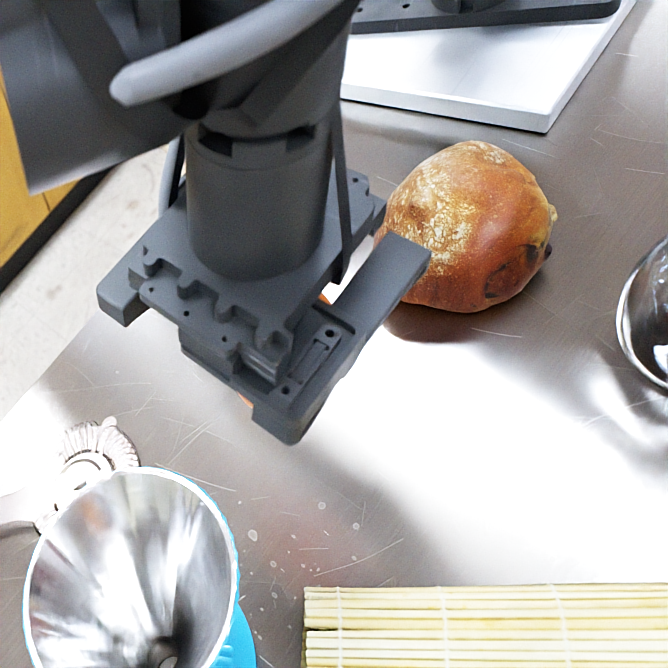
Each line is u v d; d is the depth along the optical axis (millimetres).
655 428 366
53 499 506
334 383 269
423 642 356
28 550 507
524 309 432
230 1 202
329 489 429
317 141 234
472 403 416
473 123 524
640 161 448
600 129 473
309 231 262
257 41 189
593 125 477
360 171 550
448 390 427
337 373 266
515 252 415
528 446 390
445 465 405
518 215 412
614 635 323
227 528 329
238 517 447
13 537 519
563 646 329
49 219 2225
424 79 547
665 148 444
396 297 281
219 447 479
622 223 432
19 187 2046
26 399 587
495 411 408
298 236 260
